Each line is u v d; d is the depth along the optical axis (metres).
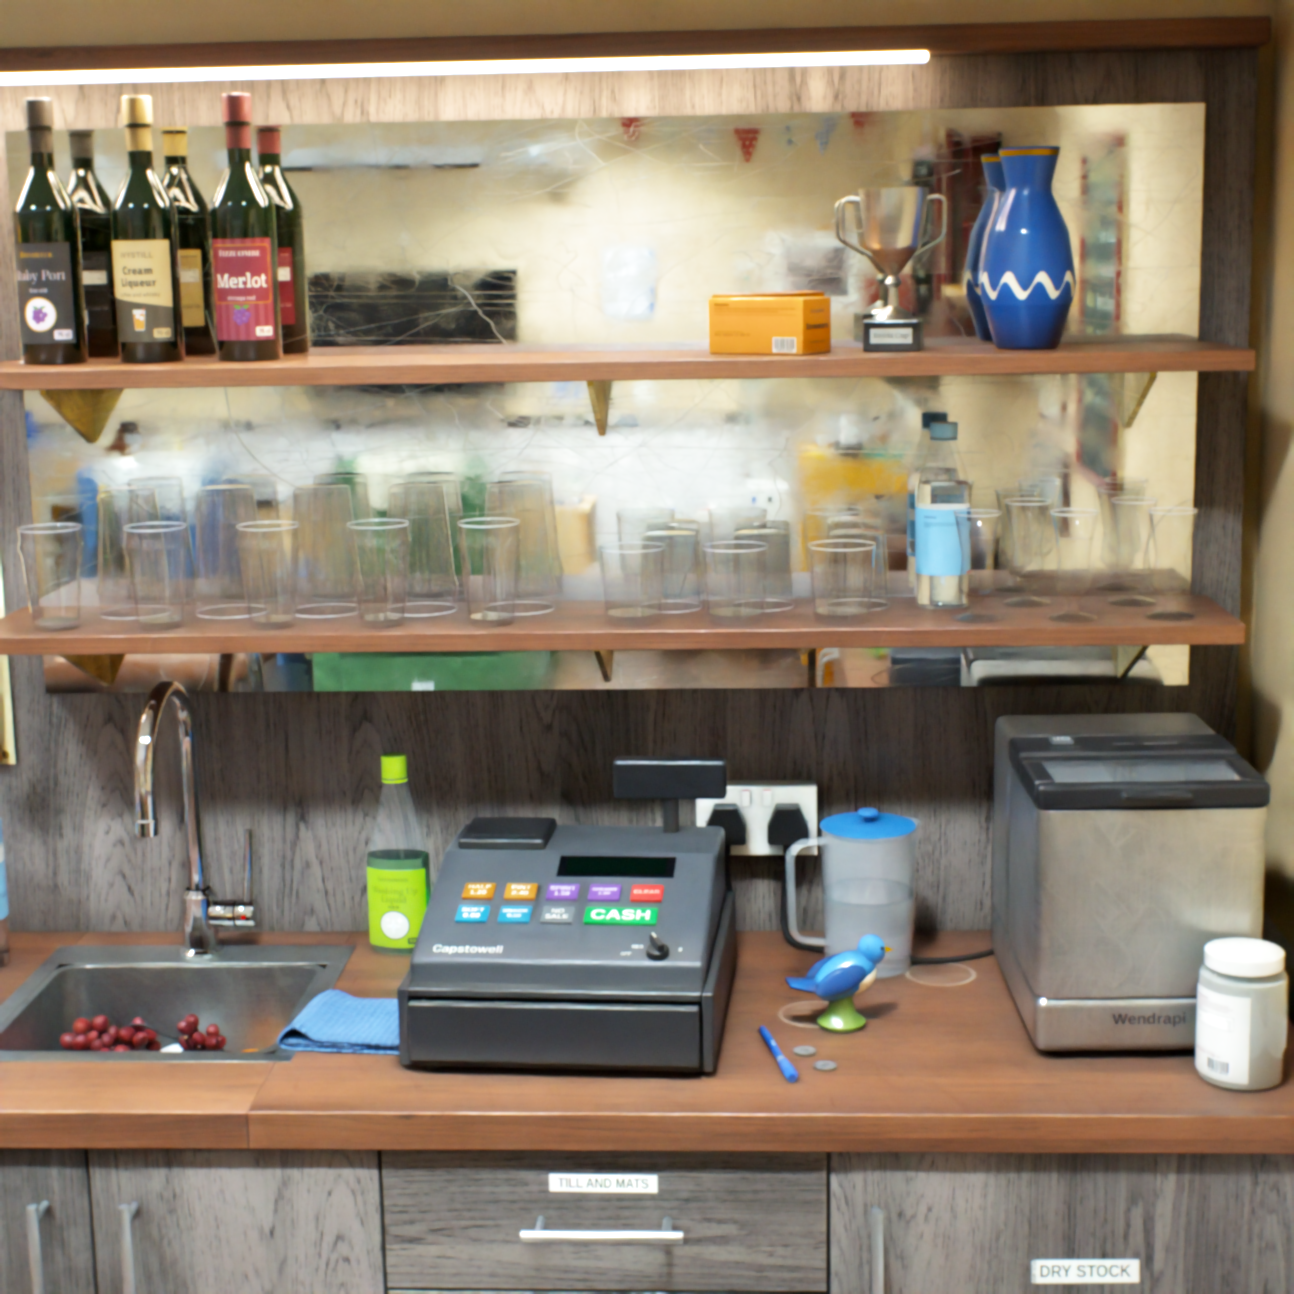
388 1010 2.367
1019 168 2.334
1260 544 2.544
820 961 2.325
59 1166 2.154
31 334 2.438
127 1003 2.563
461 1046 2.190
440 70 2.416
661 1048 2.167
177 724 2.529
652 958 2.185
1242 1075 2.113
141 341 2.430
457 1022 2.185
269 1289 2.167
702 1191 2.121
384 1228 2.165
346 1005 2.370
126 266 2.418
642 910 2.261
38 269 2.421
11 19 2.525
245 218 2.400
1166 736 2.337
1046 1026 2.201
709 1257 2.134
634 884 2.311
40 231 2.414
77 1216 2.163
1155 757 2.262
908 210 2.341
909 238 2.353
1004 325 2.361
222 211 2.401
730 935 2.422
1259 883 2.171
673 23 2.485
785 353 2.352
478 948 2.221
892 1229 2.118
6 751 2.648
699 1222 2.128
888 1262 2.125
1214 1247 2.103
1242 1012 2.101
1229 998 2.104
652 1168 2.120
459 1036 2.188
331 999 2.374
